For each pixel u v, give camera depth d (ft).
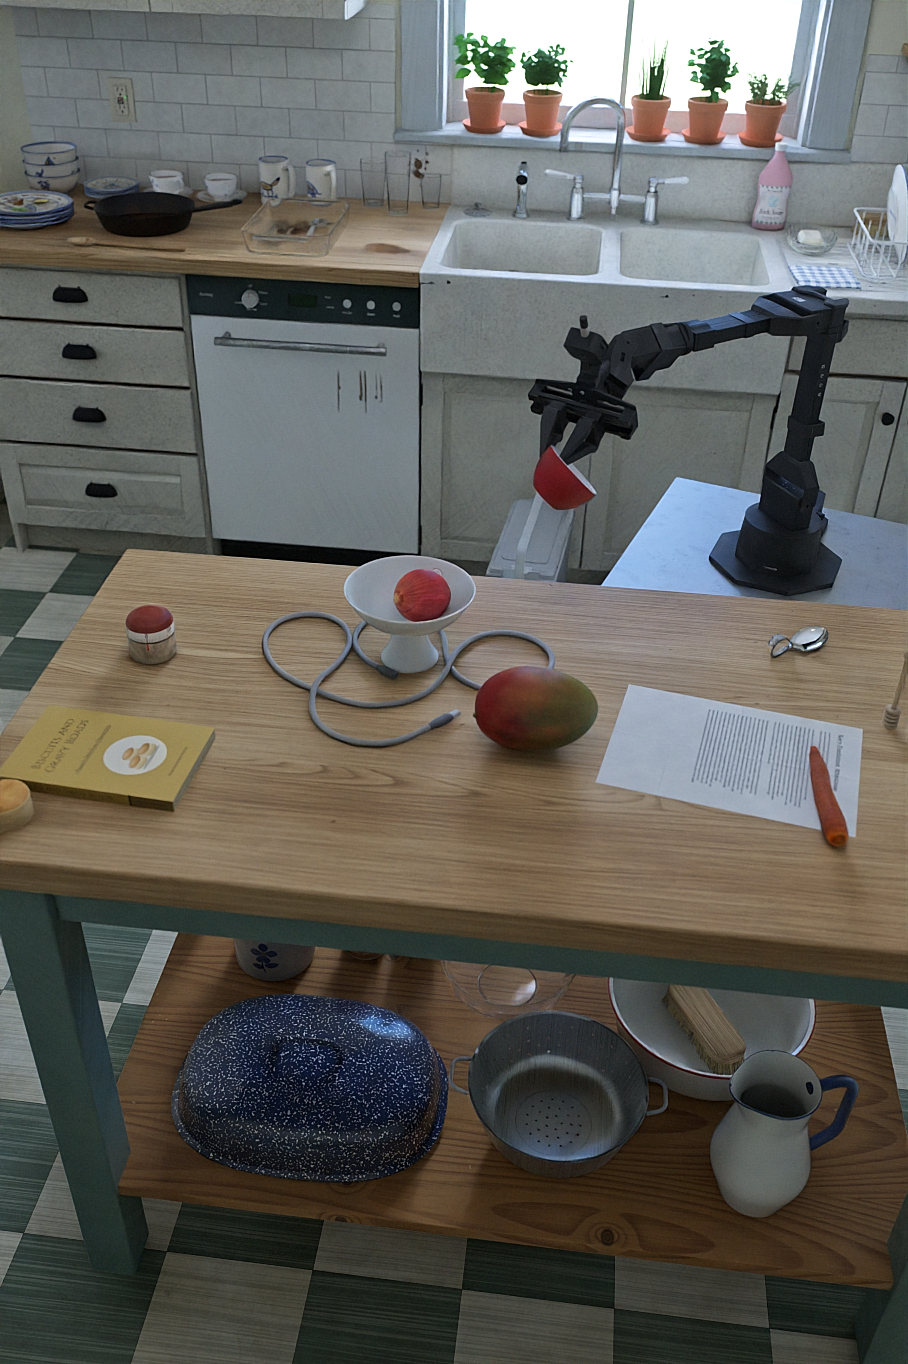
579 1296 6.150
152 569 6.031
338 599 5.841
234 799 4.664
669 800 4.711
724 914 4.232
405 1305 6.096
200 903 4.373
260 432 10.930
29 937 4.790
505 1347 5.940
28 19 11.004
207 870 4.353
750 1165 5.486
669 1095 6.260
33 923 4.740
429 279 9.828
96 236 10.403
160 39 10.970
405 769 4.828
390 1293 6.143
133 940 7.996
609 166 11.045
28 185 11.876
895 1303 5.526
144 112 11.341
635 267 11.114
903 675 4.973
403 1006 6.686
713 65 10.621
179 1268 6.225
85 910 4.735
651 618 5.761
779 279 9.836
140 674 5.311
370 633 5.609
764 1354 5.938
